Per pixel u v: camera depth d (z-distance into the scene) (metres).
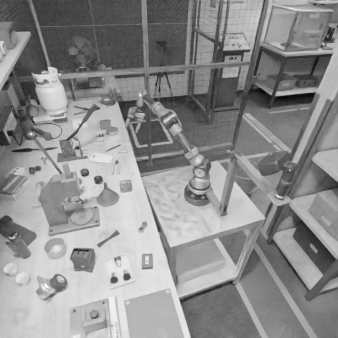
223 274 1.796
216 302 1.793
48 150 1.619
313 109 1.476
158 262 1.038
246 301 1.805
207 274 1.792
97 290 0.944
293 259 1.942
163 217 1.365
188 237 1.270
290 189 1.794
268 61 4.434
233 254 2.097
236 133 3.017
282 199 0.837
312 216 1.726
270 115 4.049
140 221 1.198
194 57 3.948
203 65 2.354
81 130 1.817
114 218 1.208
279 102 4.442
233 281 1.864
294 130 3.701
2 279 0.966
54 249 1.068
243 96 2.718
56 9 3.126
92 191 1.344
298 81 4.322
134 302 0.913
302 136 1.595
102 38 3.467
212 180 1.607
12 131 1.519
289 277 1.956
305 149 1.589
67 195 1.032
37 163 1.514
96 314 0.825
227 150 3.248
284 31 4.160
